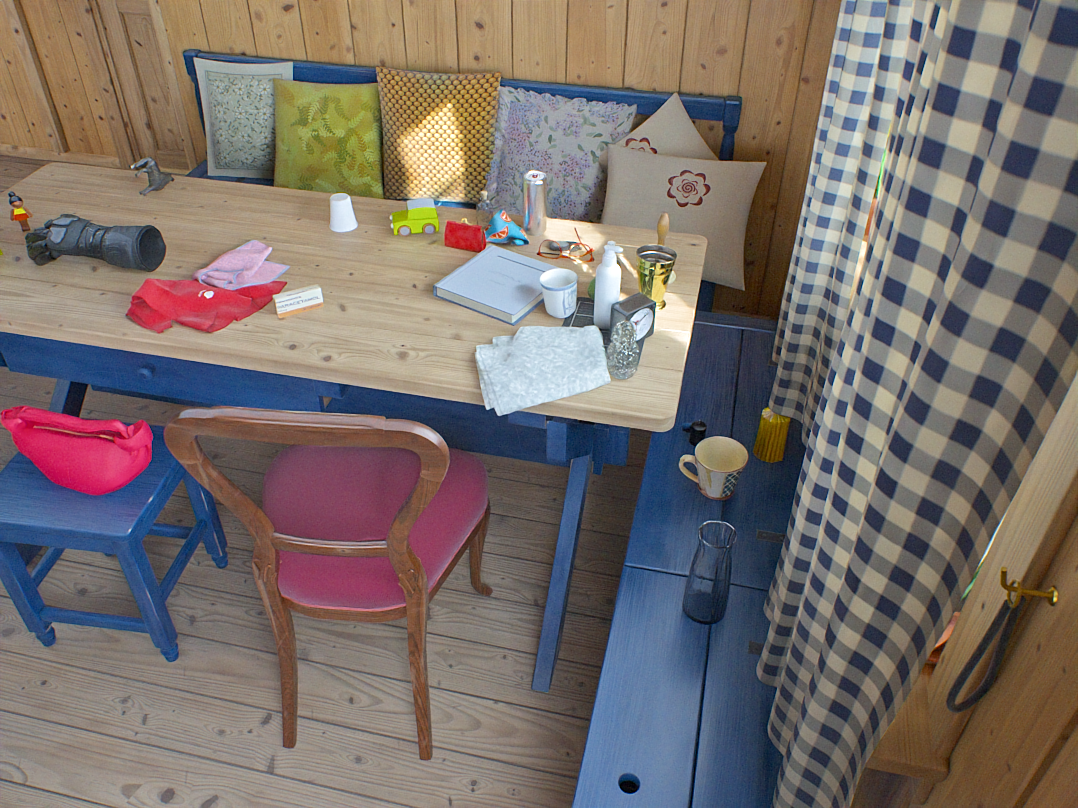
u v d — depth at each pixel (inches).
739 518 74.85
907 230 32.65
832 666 39.65
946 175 30.54
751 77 107.71
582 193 111.18
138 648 85.85
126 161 166.25
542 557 94.86
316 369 71.29
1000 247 27.17
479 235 83.70
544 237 87.32
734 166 103.98
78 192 94.35
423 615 70.34
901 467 32.93
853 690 39.48
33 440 75.99
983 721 35.06
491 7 109.68
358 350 72.74
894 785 46.34
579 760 77.24
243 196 93.80
